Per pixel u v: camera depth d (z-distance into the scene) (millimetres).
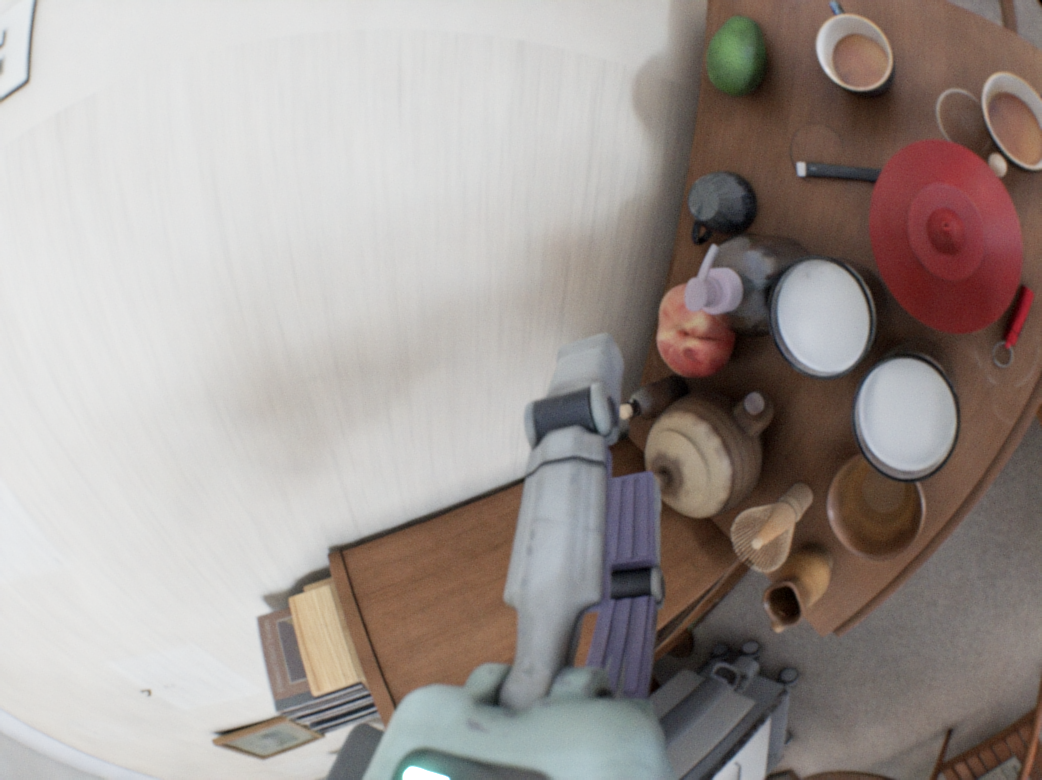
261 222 266
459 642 418
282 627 442
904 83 129
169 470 326
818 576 291
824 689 869
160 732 572
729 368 399
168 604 408
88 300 206
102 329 225
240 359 317
